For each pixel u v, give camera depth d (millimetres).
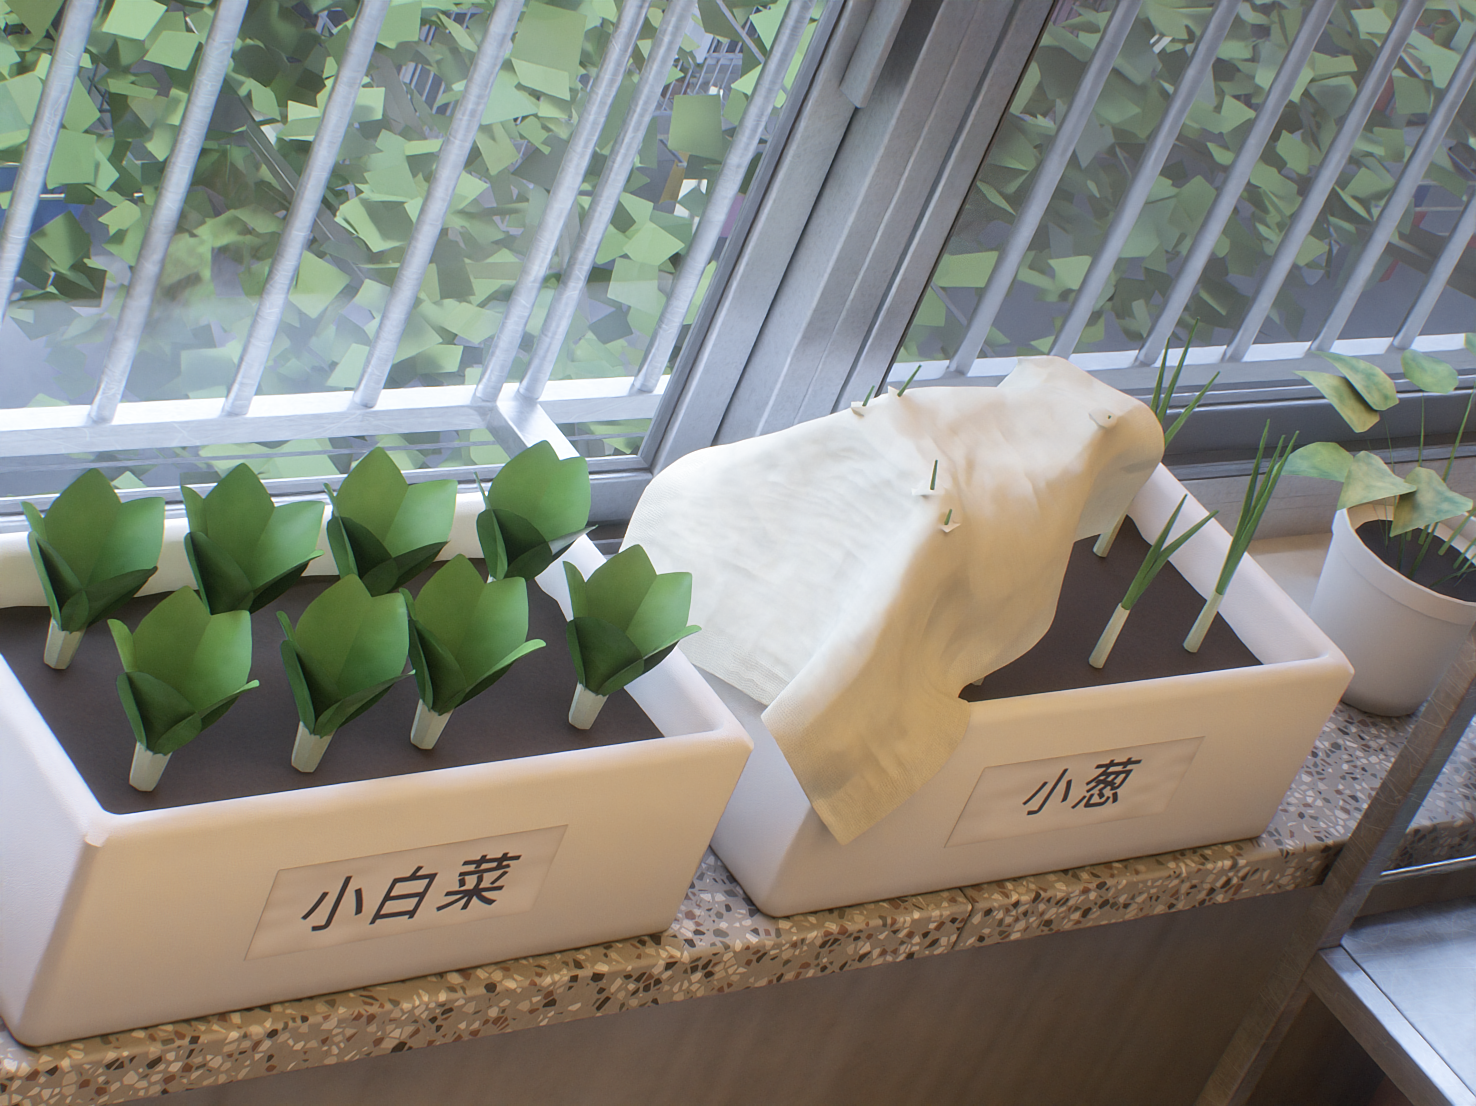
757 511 2404
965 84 2463
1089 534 2490
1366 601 2802
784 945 2390
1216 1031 3290
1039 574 2388
